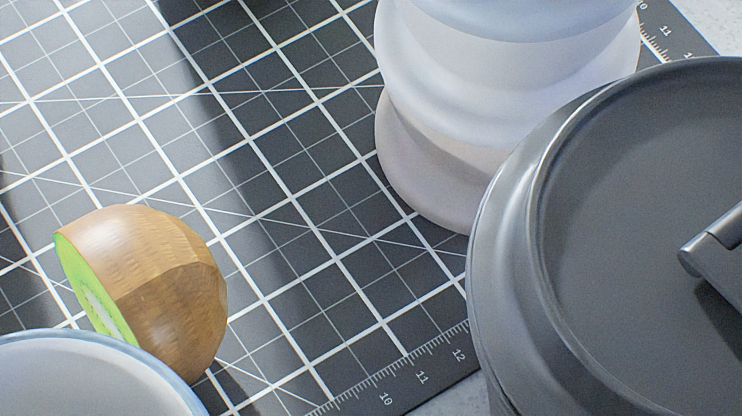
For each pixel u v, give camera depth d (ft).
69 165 1.697
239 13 1.794
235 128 1.719
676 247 1.103
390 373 1.579
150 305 1.429
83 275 1.483
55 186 1.685
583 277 1.092
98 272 1.428
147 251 1.445
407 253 1.645
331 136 1.714
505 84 1.460
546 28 1.356
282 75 1.753
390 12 1.557
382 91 1.720
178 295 1.441
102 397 1.280
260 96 1.740
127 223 1.464
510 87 1.473
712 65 1.163
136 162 1.699
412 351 1.591
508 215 1.163
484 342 1.118
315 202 1.674
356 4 1.800
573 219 1.114
